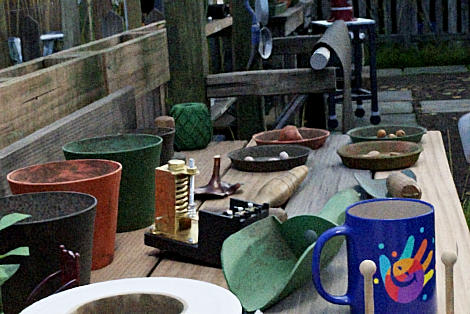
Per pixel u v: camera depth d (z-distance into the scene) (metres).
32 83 1.600
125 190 1.276
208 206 1.408
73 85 1.804
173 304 0.702
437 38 10.288
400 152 1.658
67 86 1.771
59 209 1.046
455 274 1.042
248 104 2.926
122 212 1.285
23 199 1.047
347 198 1.144
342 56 2.195
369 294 0.750
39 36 3.334
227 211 1.158
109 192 1.130
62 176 1.216
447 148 5.779
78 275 0.873
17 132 1.529
